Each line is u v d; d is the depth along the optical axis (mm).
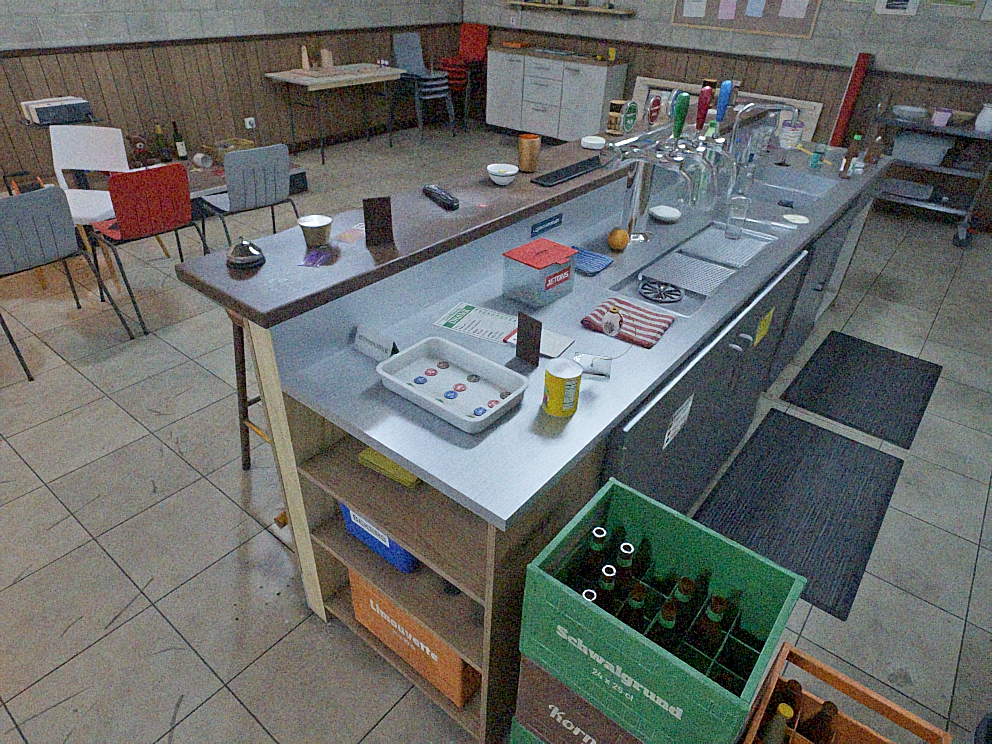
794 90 5463
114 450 2474
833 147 3388
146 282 3704
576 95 6309
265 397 1459
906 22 4804
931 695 1758
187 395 2793
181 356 3055
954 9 4603
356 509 1410
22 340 3121
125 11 4637
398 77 6120
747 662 1168
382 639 1707
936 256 4530
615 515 1328
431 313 1650
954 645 1893
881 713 1205
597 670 1105
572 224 2127
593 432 1258
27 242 2695
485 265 1814
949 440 2731
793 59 5374
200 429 2601
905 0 4750
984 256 4566
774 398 2949
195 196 4467
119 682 1701
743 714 910
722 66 5742
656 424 1494
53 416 2635
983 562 2167
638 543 1320
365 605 1685
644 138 1918
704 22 5675
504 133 7140
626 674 1054
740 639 1252
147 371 2937
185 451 2485
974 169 4568
